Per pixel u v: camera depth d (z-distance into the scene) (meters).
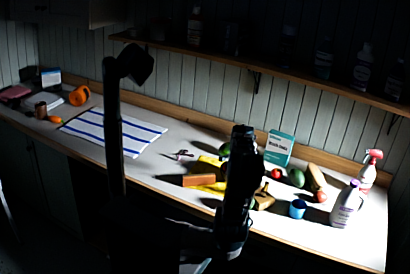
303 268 1.257
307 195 1.480
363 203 1.240
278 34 1.531
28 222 2.237
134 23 1.883
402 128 1.417
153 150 1.696
